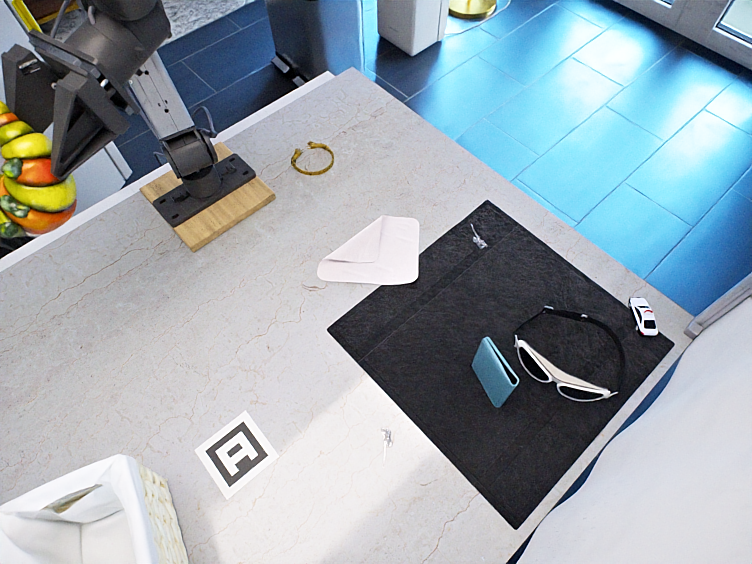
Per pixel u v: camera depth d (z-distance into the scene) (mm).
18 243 1761
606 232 1829
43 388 779
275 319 838
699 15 2296
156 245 913
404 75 2264
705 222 1852
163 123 795
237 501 698
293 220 942
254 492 704
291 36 2035
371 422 753
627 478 531
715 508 296
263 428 748
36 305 852
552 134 2079
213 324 834
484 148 2039
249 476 714
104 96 493
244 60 2317
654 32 2423
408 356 801
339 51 2022
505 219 938
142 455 729
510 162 2000
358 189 979
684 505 335
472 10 2467
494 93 2204
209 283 873
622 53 2343
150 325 833
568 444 733
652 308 849
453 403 763
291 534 677
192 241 896
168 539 631
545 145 2047
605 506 487
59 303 853
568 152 2028
